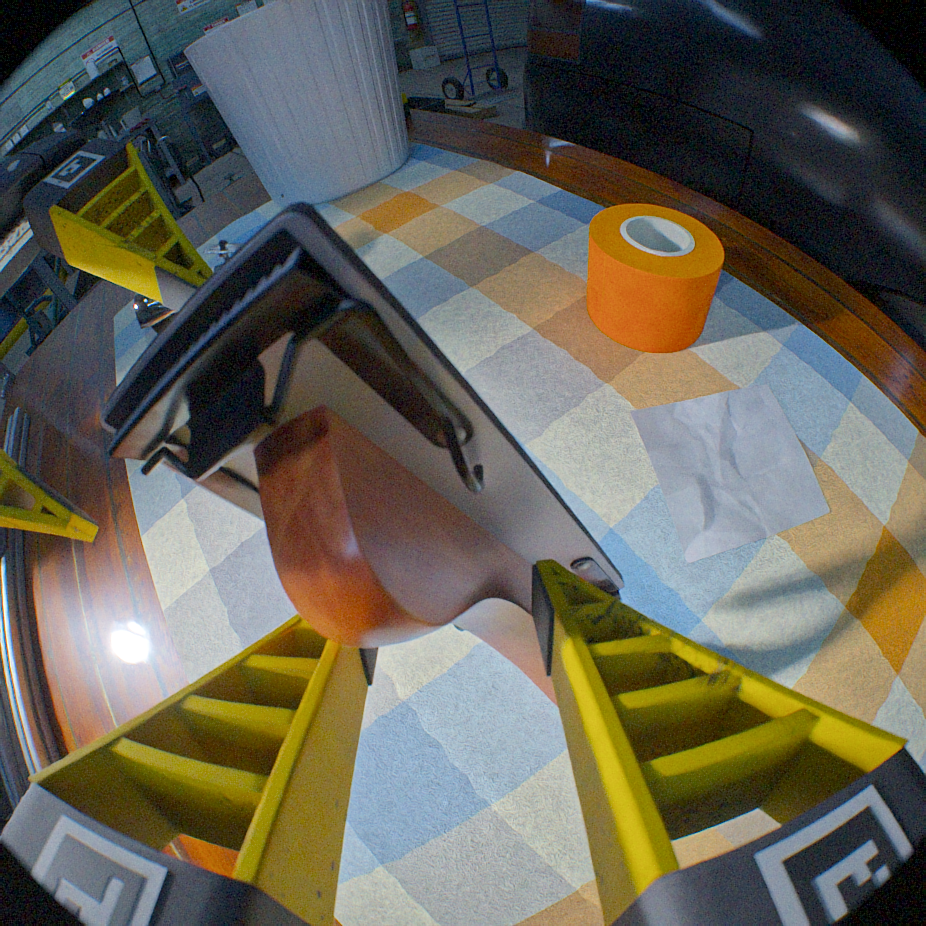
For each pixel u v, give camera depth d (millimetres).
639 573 211
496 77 2696
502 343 297
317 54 289
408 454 73
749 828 127
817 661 162
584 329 295
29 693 203
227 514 269
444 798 171
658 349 271
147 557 263
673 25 321
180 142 3193
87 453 340
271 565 245
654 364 271
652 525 220
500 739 182
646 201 378
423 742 186
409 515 70
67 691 218
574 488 239
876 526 187
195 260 92
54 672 227
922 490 186
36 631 249
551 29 487
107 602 254
